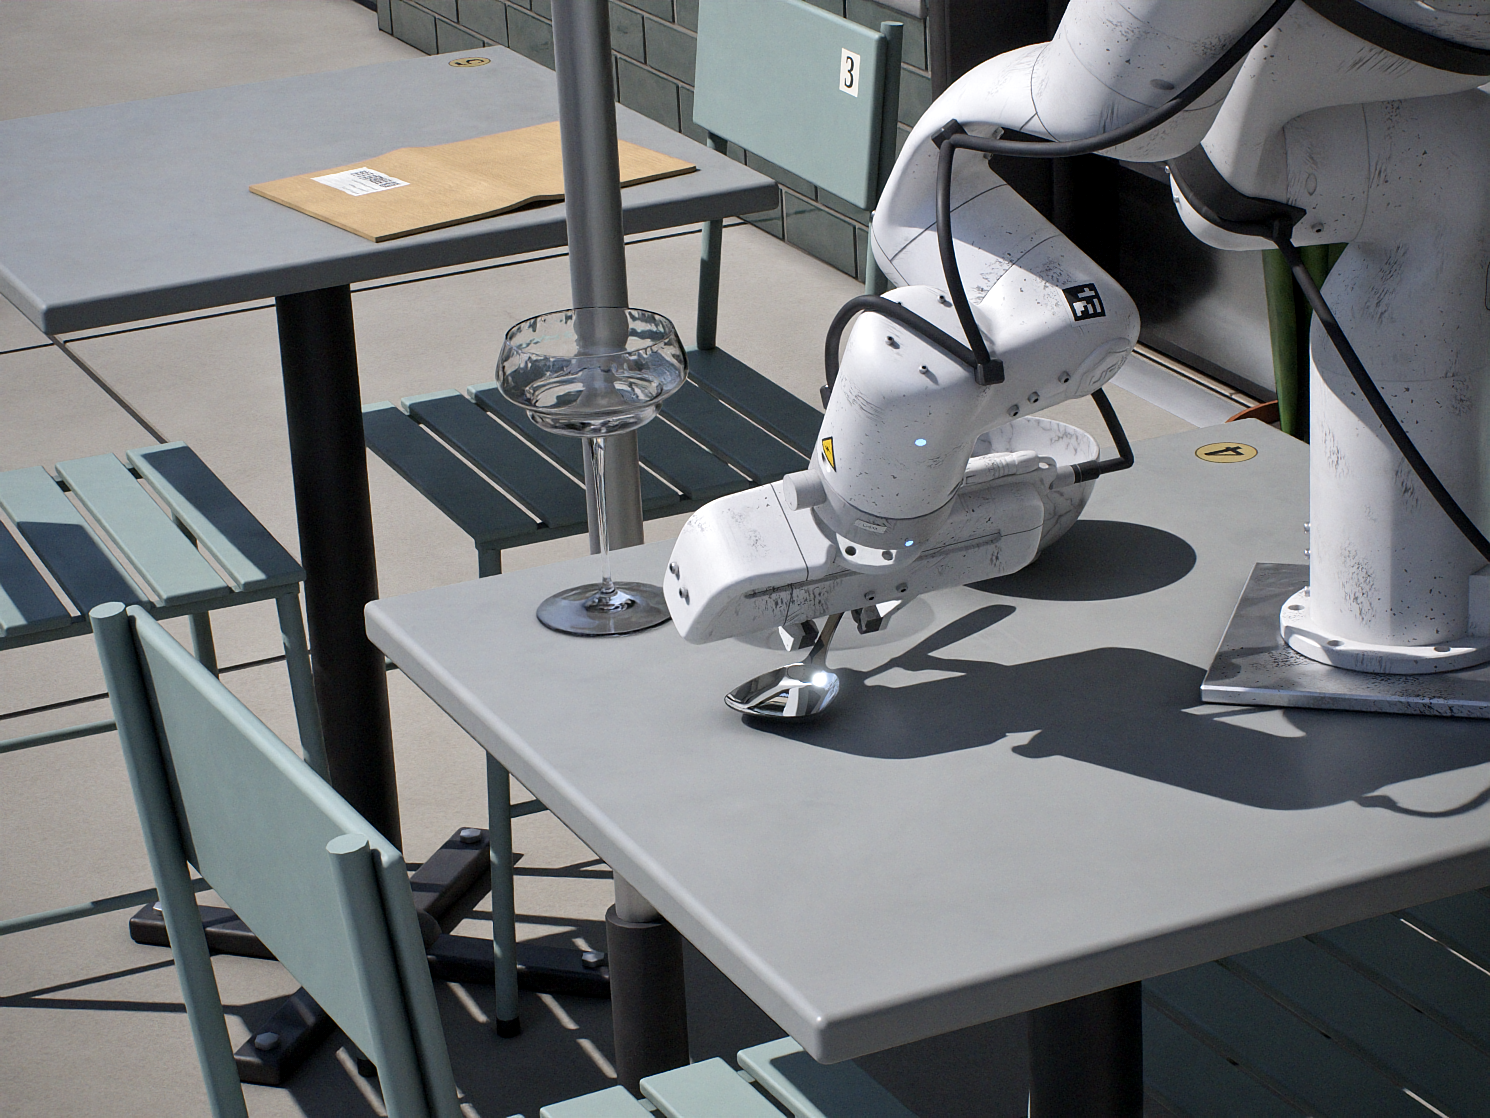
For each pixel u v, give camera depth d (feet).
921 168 6.013
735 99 11.097
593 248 8.301
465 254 9.493
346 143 10.417
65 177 10.225
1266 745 6.243
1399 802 6.006
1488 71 5.931
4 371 16.849
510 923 10.536
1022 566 6.569
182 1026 10.801
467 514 10.301
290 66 22.279
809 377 16.163
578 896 11.472
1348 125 6.118
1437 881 5.829
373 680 10.741
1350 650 6.436
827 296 17.282
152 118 10.813
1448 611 6.430
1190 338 15.865
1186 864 5.834
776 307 17.160
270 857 6.025
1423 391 6.280
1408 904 5.821
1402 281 6.231
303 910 5.941
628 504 8.523
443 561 14.269
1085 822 5.997
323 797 5.643
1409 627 6.428
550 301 17.436
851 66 10.368
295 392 10.426
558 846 11.819
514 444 10.840
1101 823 5.991
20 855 11.966
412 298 17.598
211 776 6.216
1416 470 6.011
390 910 5.464
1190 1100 7.045
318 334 10.348
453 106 10.758
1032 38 16.251
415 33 22.454
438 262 9.468
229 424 15.966
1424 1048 7.186
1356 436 6.342
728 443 10.749
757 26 10.918
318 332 10.346
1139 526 7.248
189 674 6.144
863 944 5.634
